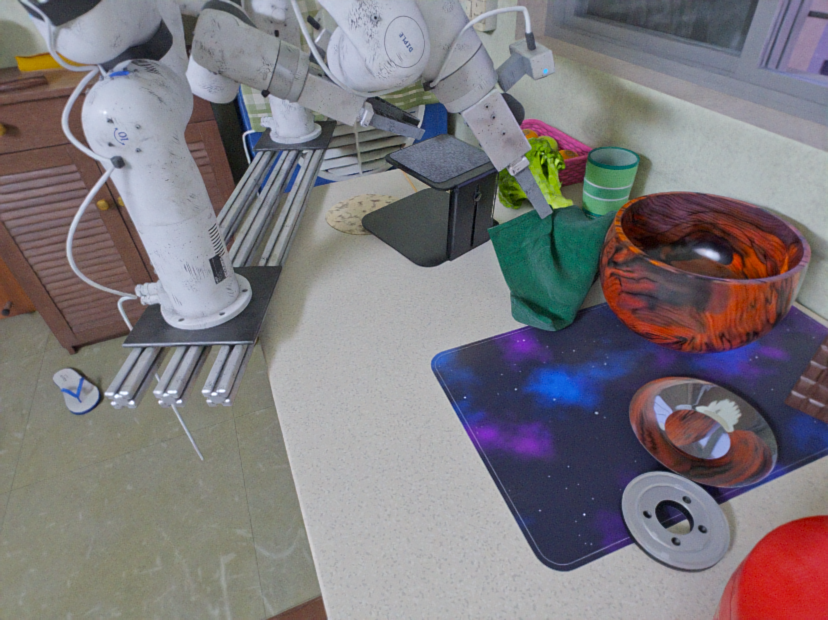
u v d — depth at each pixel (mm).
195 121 1516
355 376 662
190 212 614
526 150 619
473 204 815
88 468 1446
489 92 576
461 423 595
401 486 536
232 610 1139
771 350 666
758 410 592
